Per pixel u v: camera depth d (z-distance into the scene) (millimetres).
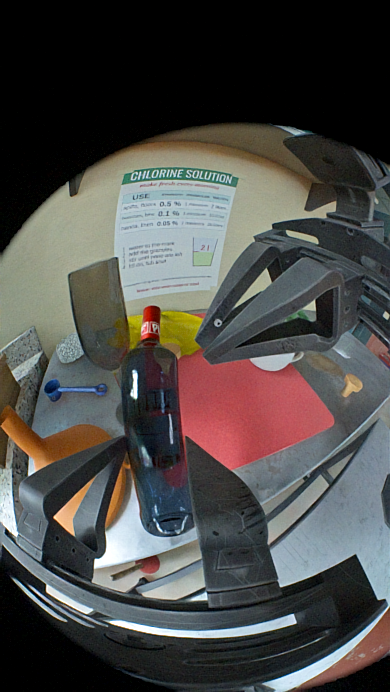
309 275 56
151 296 394
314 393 347
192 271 393
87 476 56
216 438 247
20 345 182
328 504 330
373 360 574
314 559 251
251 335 81
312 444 275
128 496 176
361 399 384
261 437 261
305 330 87
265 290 70
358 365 497
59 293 208
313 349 92
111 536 138
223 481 59
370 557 246
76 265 191
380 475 395
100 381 269
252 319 73
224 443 244
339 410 339
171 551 667
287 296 62
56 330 270
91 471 60
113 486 79
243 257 83
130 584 476
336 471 1119
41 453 93
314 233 72
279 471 238
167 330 368
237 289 87
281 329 91
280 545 268
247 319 75
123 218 169
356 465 404
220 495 51
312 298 61
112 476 79
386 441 482
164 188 145
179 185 152
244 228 336
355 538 281
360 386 331
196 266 385
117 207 131
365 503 338
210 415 268
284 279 64
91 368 283
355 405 363
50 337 267
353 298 66
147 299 394
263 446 253
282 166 134
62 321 268
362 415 347
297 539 278
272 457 249
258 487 219
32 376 214
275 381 344
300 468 246
